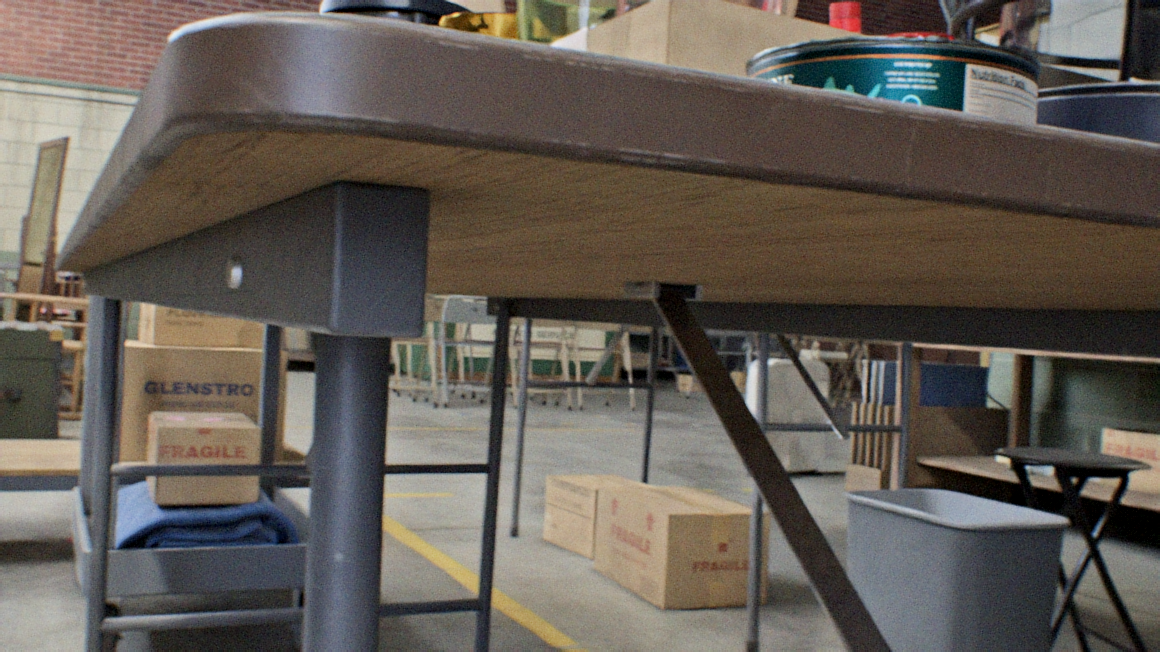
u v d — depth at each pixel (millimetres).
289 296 291
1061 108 365
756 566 2445
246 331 3332
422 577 2999
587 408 8861
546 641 2471
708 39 394
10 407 4693
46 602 2563
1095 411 4681
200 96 186
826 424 2531
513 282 1008
